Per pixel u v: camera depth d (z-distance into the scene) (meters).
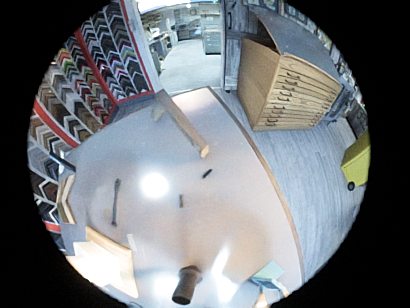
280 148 1.195
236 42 1.013
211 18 2.013
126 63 1.160
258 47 0.677
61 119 0.618
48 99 0.331
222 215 0.226
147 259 0.174
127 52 0.997
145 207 0.245
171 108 0.214
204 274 0.153
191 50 3.474
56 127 0.561
